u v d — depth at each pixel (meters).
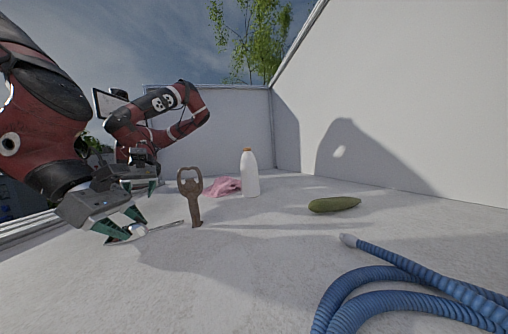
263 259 0.165
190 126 0.713
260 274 0.143
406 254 0.145
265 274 0.143
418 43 0.285
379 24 0.352
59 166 0.195
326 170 0.643
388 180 0.383
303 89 0.743
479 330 0.077
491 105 0.209
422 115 0.296
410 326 0.085
